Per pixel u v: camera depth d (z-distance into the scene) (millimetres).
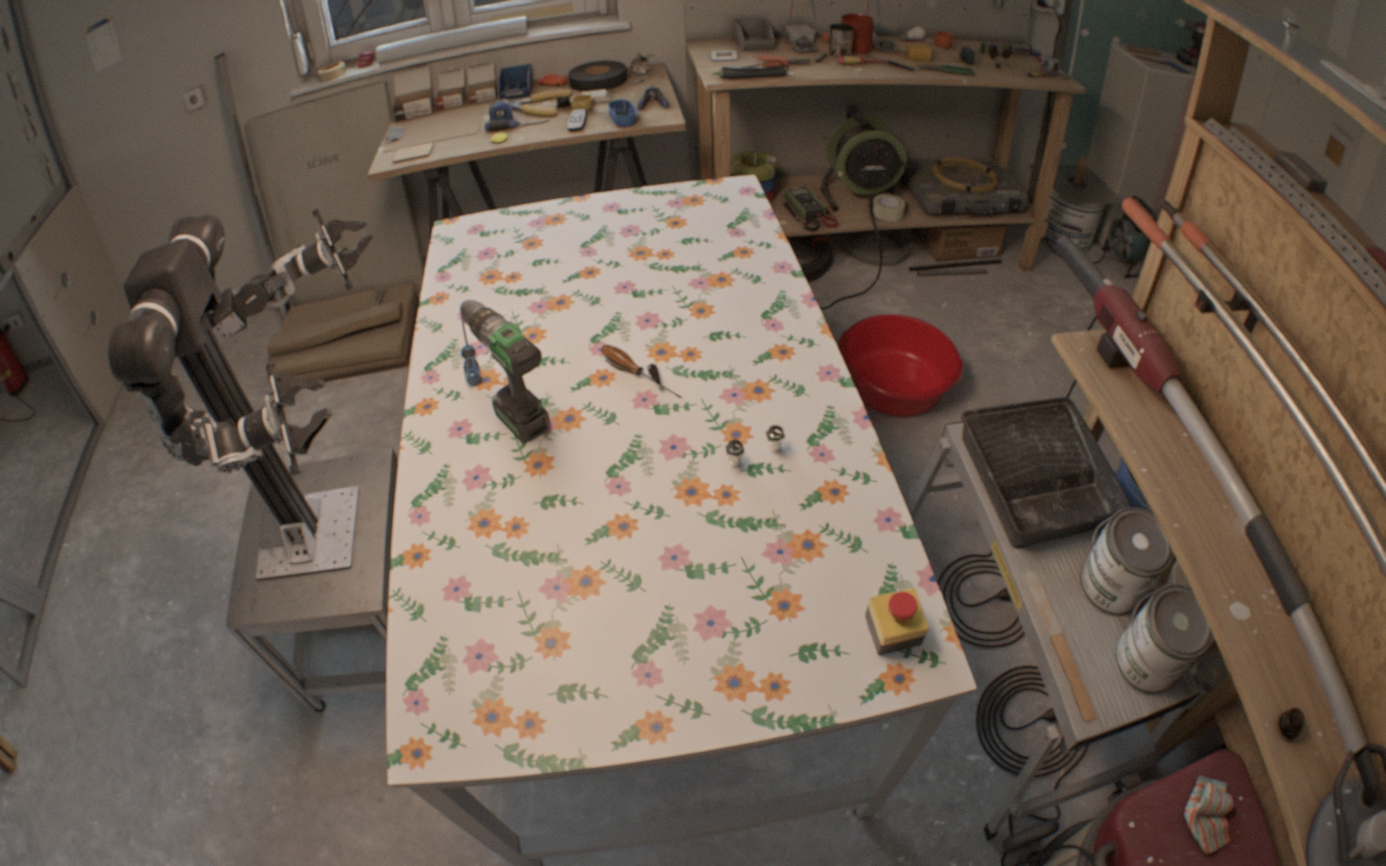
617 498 1241
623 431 1336
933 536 2102
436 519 1217
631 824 1393
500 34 2333
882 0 2400
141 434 2445
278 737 1692
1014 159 3070
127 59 1933
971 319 2721
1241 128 1138
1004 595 1932
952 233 2860
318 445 2380
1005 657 1840
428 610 1103
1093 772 1601
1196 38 2423
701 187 1877
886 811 1594
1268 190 975
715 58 2286
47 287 2053
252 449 997
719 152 2363
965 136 2887
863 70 2240
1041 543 1481
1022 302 2792
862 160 2591
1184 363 1349
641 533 1195
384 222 2689
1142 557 1266
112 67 1926
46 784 1452
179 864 1395
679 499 1237
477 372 1408
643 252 1689
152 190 2388
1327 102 1914
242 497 2233
